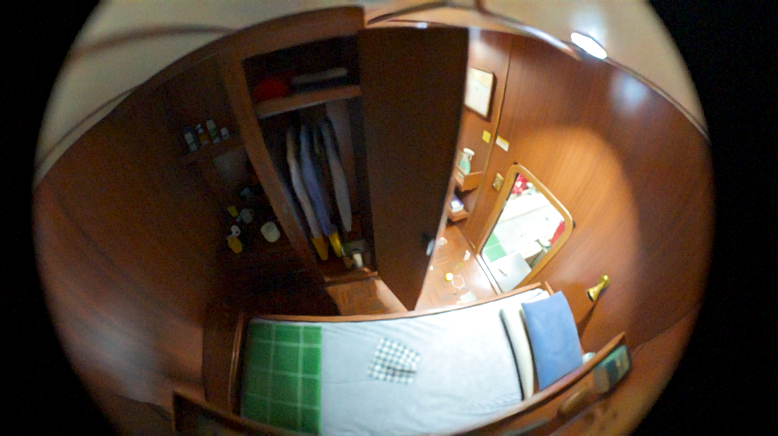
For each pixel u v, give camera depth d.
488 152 1.471
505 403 0.611
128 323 0.366
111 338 0.228
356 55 0.691
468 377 0.763
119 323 0.312
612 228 0.556
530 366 0.650
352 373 0.839
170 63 0.415
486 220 1.695
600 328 0.556
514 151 1.197
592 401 0.202
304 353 0.892
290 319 1.092
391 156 0.781
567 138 0.755
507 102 1.116
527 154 1.087
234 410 0.600
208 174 1.348
